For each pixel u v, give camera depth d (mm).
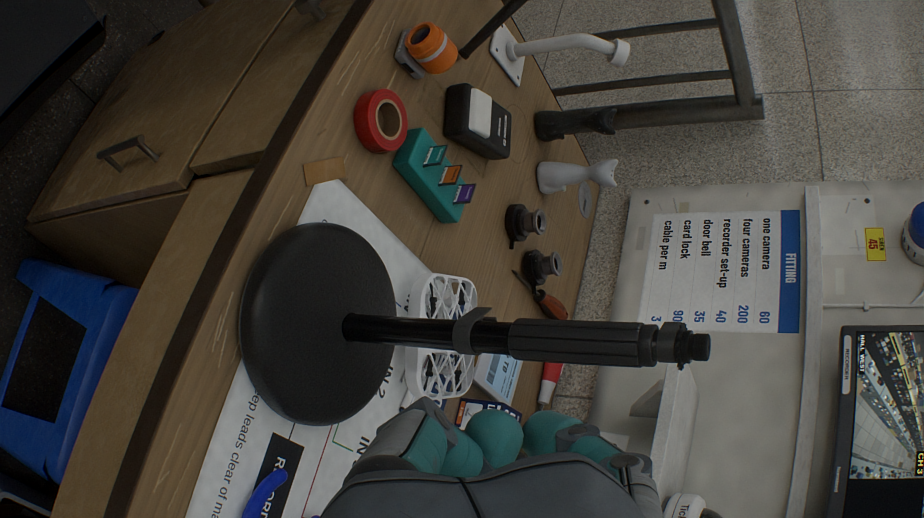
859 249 751
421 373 579
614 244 1005
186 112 652
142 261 818
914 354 575
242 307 423
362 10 546
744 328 793
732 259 859
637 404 786
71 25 755
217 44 742
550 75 1325
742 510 661
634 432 798
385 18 568
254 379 426
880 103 861
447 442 171
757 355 763
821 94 939
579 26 1378
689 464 733
